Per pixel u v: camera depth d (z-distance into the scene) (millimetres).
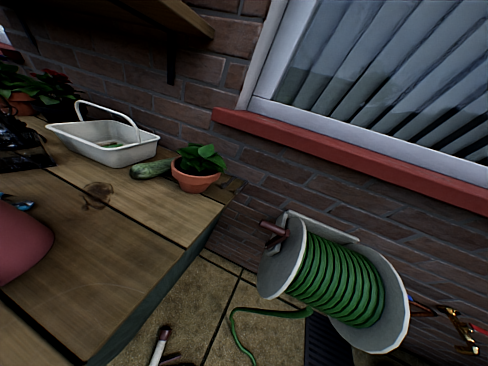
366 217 382
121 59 389
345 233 432
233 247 813
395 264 438
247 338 654
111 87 461
